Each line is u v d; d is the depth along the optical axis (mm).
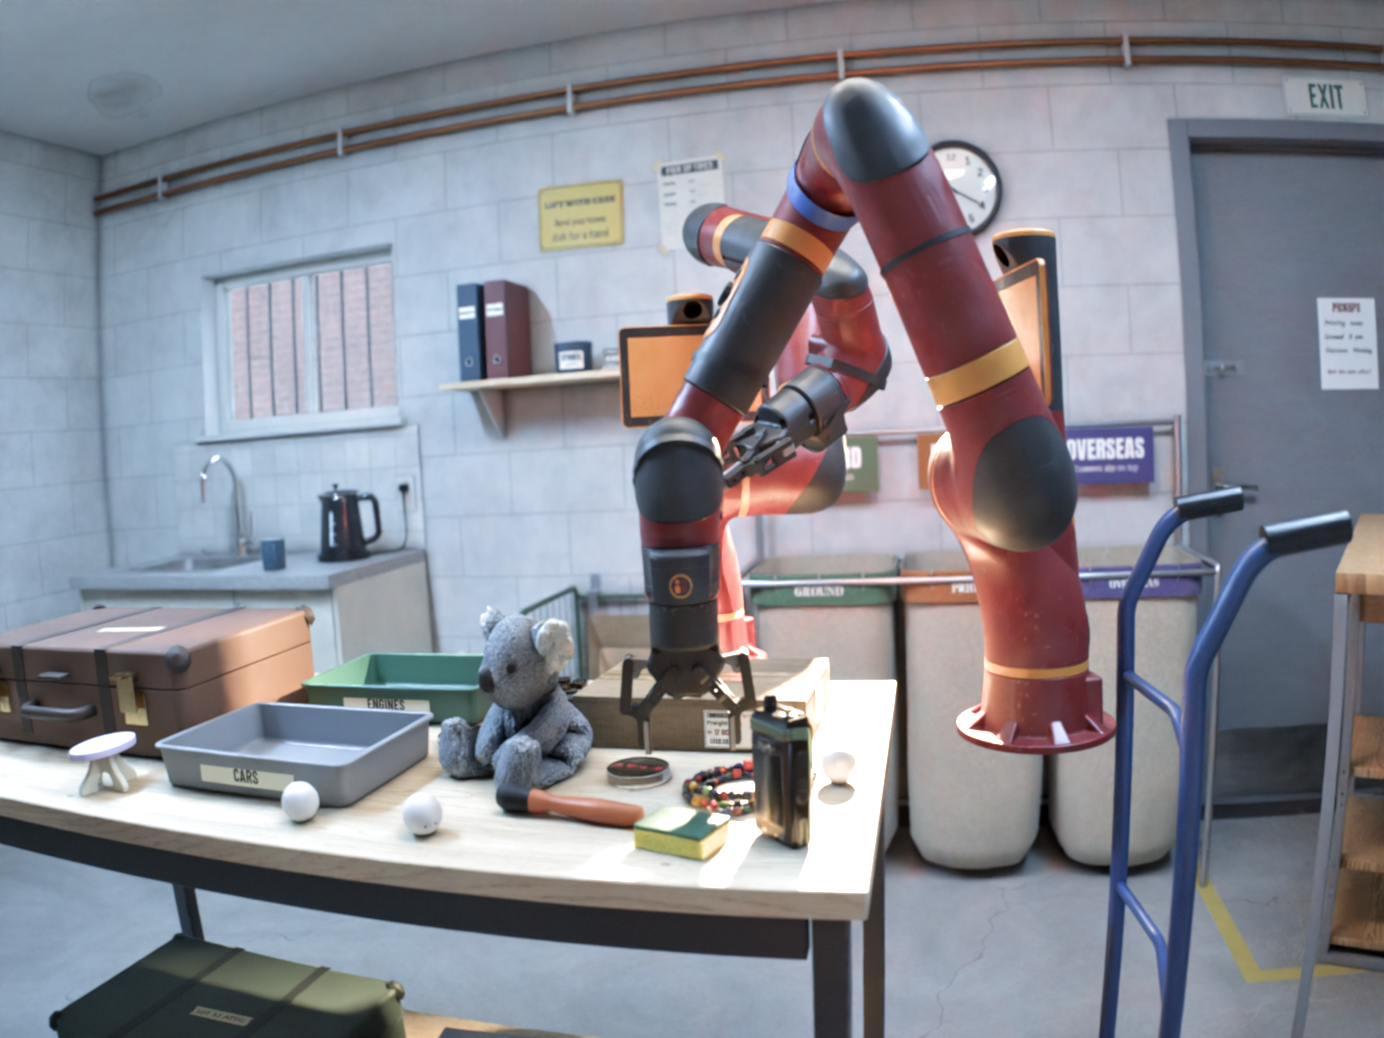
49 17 2266
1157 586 2428
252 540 3414
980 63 2795
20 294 3175
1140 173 2763
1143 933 2263
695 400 1139
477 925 948
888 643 2642
